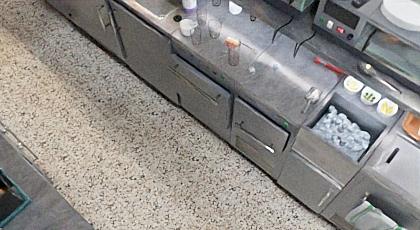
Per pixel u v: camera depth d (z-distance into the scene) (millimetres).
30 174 1743
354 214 1959
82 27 3004
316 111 1903
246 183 2657
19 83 3070
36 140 2830
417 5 1574
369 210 1874
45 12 3426
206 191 2633
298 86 1973
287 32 1908
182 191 2635
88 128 2872
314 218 2538
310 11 1959
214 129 2701
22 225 1635
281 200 2598
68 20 3379
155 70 2635
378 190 1787
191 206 2585
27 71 3125
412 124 1860
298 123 1872
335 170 1933
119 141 2819
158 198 2614
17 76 3103
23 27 3346
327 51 1838
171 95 2761
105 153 2775
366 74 1771
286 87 1971
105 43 2891
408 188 1732
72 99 2994
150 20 2199
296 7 1853
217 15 2207
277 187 2643
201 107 2473
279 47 2093
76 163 2741
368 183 1805
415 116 1708
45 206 1672
